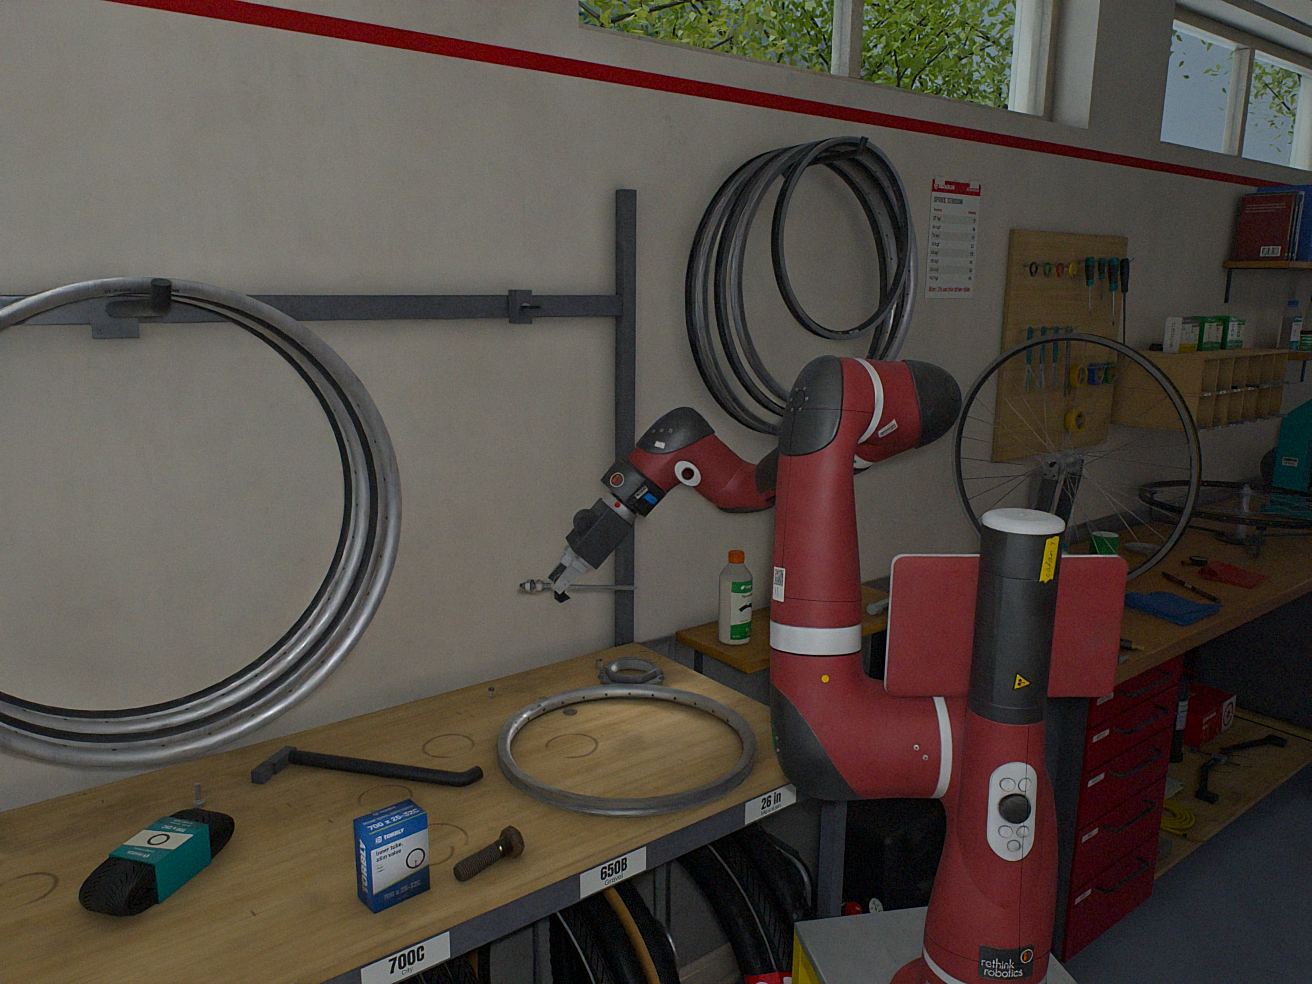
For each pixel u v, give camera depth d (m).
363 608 1.437
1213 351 3.251
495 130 1.714
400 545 1.734
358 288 1.611
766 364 2.217
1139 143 3.059
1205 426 3.058
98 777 1.489
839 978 1.208
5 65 1.275
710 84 1.986
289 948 1.106
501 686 1.827
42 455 1.373
